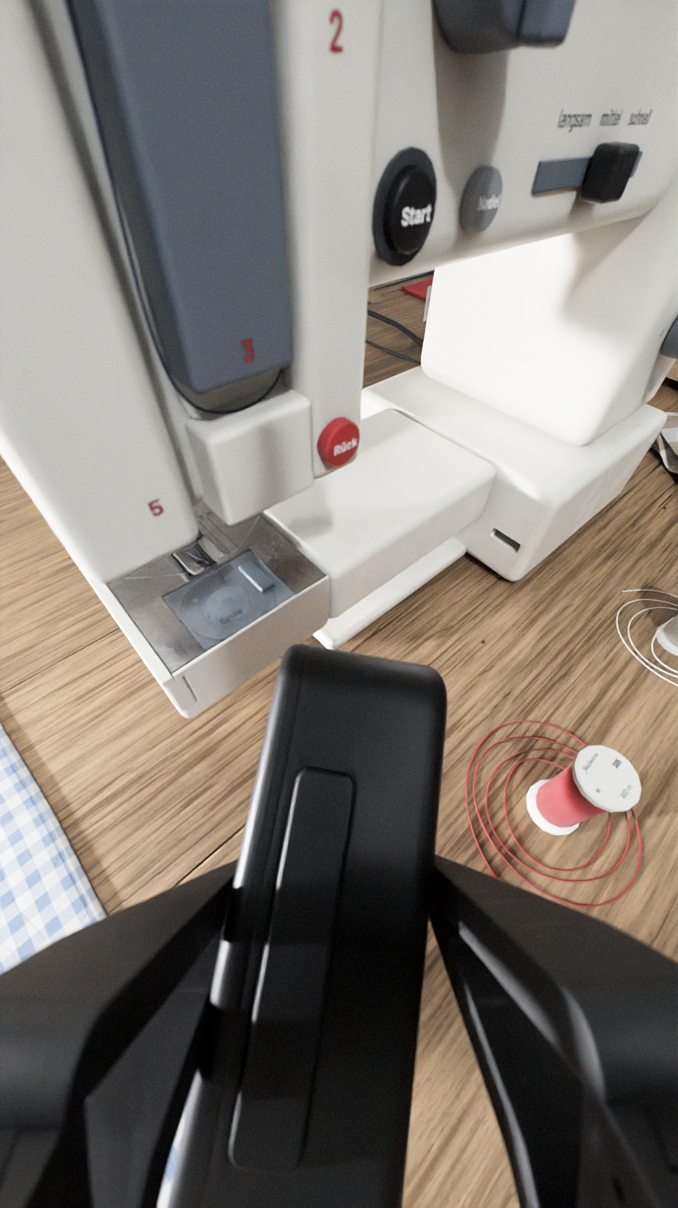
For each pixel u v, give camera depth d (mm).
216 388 93
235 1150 78
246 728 243
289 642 215
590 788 174
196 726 243
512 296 254
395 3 78
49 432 76
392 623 291
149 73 58
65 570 312
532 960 64
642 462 420
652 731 249
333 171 81
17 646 271
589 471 263
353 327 107
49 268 63
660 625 293
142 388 83
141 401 84
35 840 204
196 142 66
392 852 96
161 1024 83
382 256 108
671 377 509
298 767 100
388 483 248
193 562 193
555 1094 73
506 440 280
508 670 271
